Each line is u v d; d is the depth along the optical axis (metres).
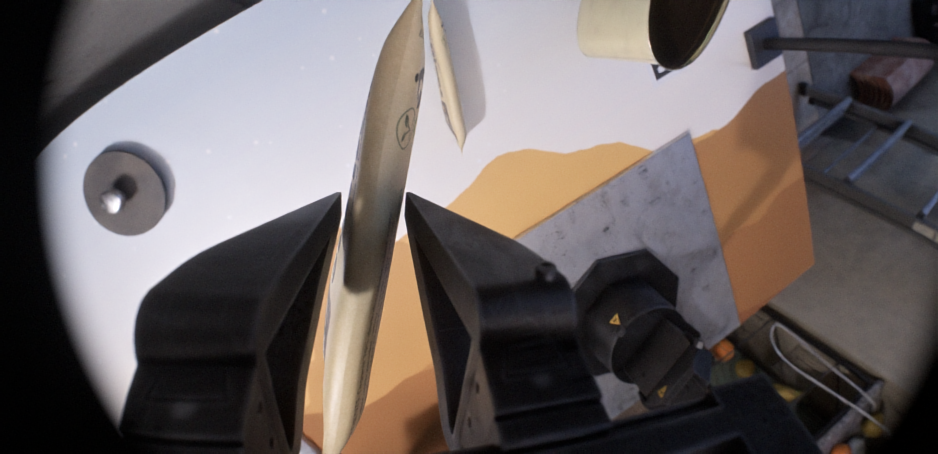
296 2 0.403
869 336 0.999
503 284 0.076
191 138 0.403
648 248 0.606
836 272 1.221
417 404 0.566
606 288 0.585
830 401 1.131
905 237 1.178
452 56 0.464
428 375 0.559
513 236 0.544
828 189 1.292
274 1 0.397
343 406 0.117
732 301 0.697
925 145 1.239
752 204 0.667
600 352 0.553
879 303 1.058
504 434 0.060
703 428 0.065
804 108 1.738
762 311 1.274
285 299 0.075
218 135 0.410
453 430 0.093
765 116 0.628
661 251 0.615
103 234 0.393
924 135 1.229
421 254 0.122
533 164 0.527
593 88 0.526
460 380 0.098
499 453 0.059
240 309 0.060
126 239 0.403
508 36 0.477
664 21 0.446
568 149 0.537
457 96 0.421
